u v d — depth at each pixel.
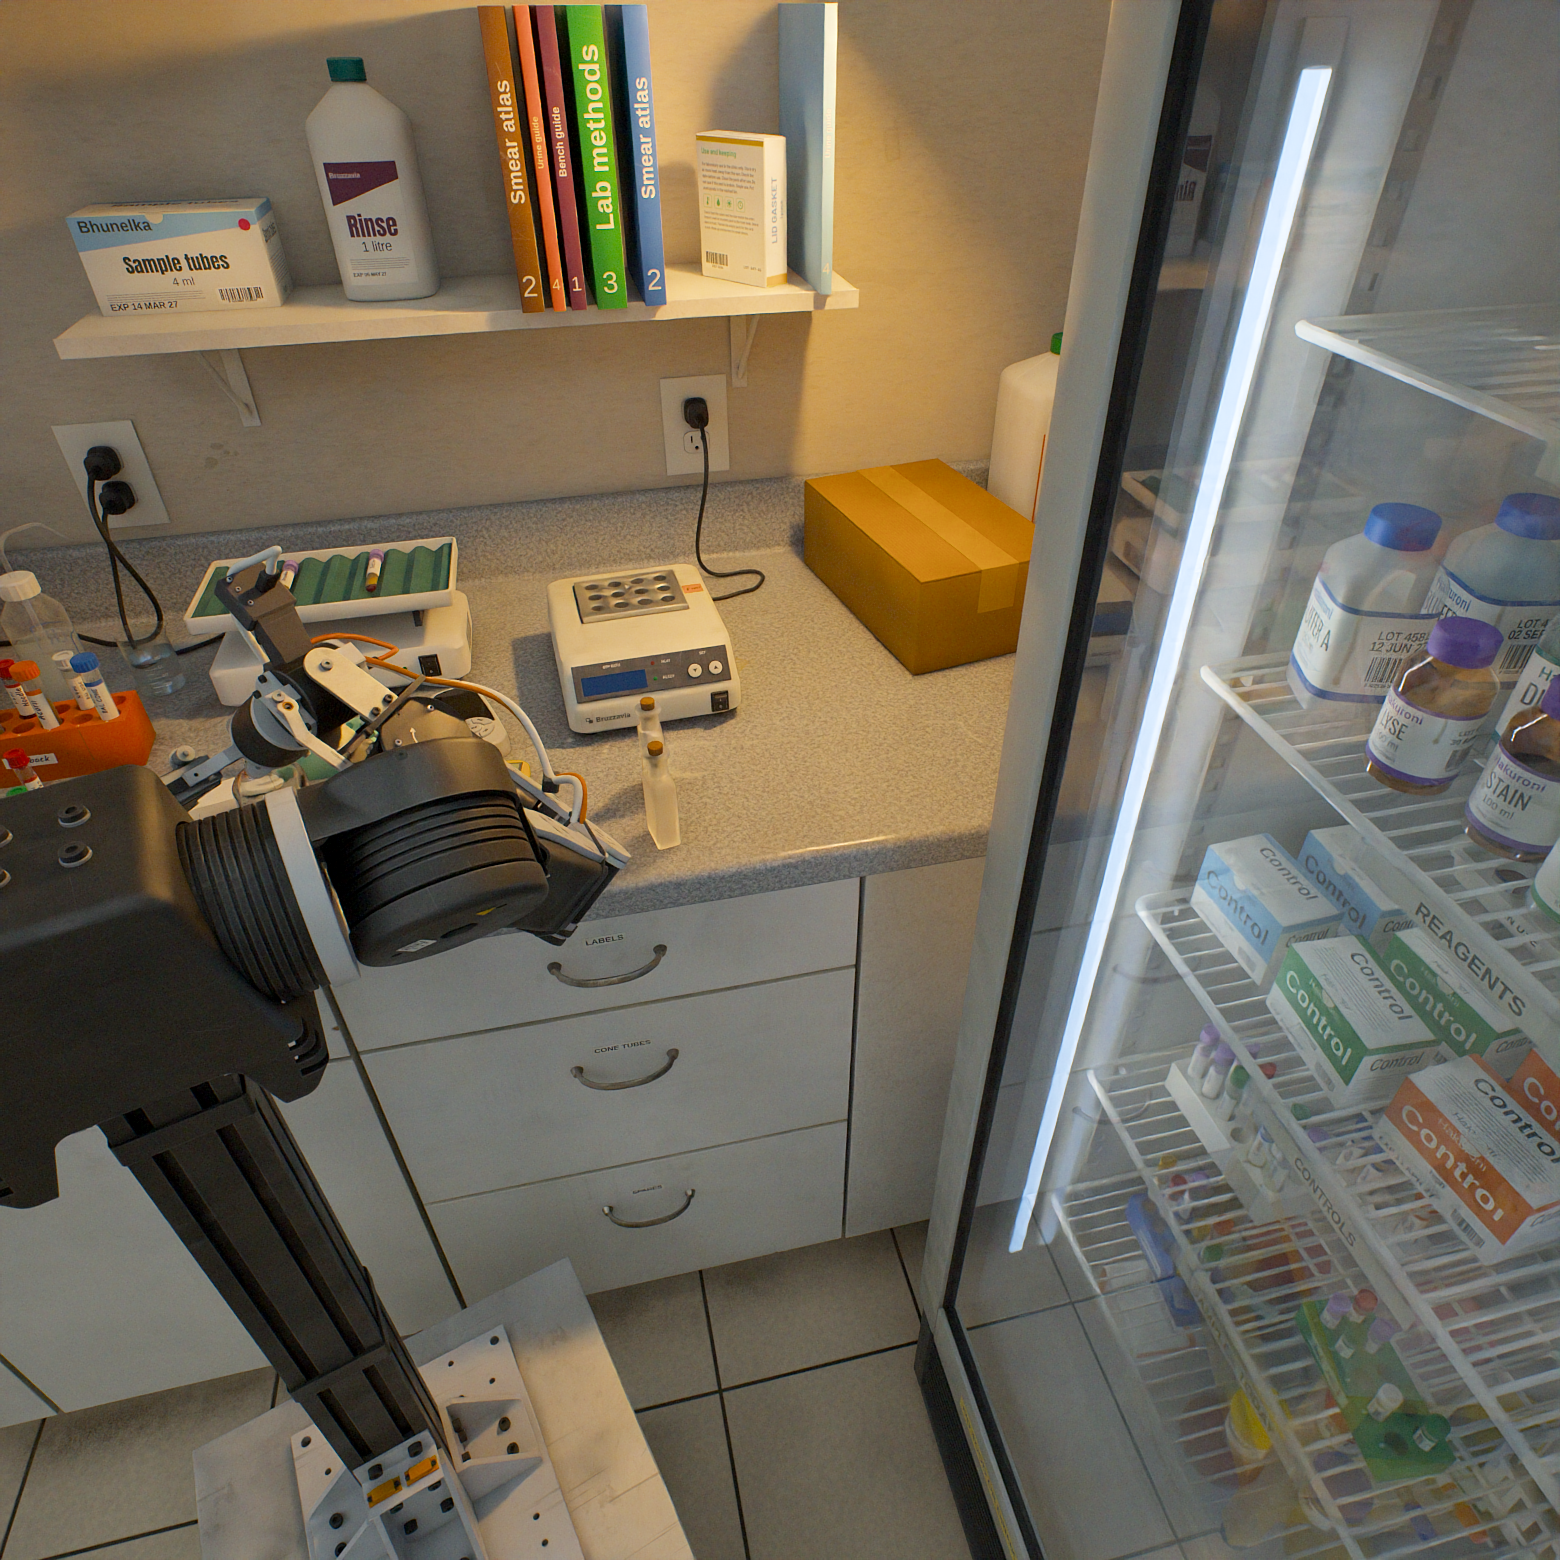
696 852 0.934
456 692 1.107
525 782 0.726
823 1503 1.286
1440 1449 0.662
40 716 0.988
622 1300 1.490
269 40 1.000
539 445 1.295
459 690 1.110
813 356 1.308
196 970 0.438
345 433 1.232
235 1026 0.464
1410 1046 0.616
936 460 1.386
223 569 1.141
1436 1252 0.790
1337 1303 0.712
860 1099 1.250
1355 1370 0.704
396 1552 0.791
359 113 0.968
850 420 1.370
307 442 1.228
